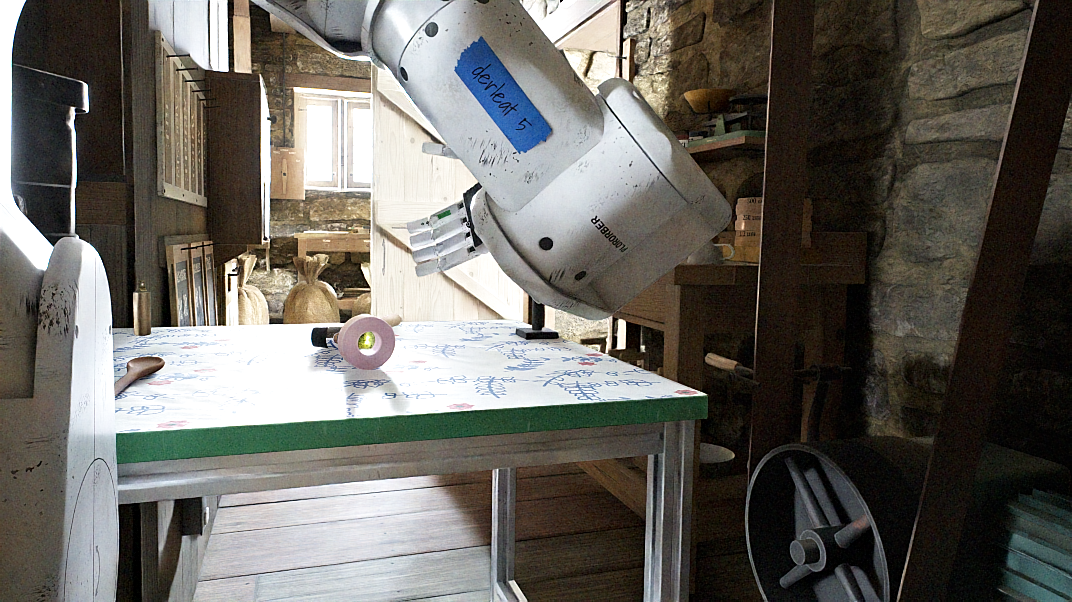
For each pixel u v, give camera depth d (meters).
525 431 0.739
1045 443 1.511
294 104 7.738
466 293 4.343
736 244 2.048
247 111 2.114
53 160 0.818
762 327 1.519
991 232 1.018
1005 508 1.310
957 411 1.090
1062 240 1.458
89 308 0.396
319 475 0.683
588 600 1.838
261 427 0.653
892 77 1.887
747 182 2.461
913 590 1.166
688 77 2.830
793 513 1.579
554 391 0.812
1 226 0.361
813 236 2.097
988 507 1.324
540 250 0.416
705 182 0.418
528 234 0.415
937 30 1.736
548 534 2.238
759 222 1.969
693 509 1.856
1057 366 1.490
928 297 1.764
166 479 0.647
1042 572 1.202
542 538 2.217
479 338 1.212
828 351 1.961
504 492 1.469
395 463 0.709
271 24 7.123
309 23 0.465
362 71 7.692
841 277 1.908
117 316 1.557
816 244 2.085
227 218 2.117
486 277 4.377
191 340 1.131
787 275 1.527
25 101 0.782
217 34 2.426
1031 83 0.971
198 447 0.637
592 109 0.401
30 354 0.356
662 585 0.818
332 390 0.795
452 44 0.383
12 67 0.754
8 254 0.354
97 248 1.535
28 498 0.335
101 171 2.240
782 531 1.561
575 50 4.524
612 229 0.412
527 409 0.738
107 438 0.436
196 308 1.659
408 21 0.391
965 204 1.664
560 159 0.405
